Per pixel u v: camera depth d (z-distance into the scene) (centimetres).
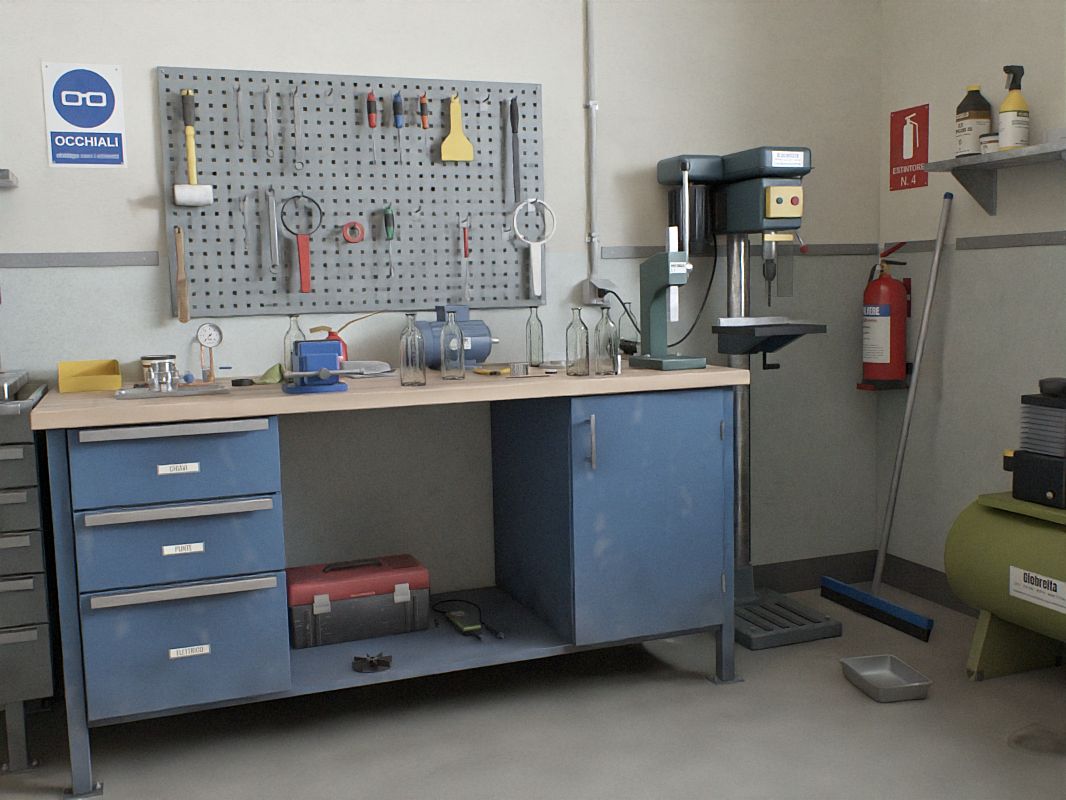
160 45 296.8
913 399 354.3
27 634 250.8
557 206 342.9
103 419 233.8
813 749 258.8
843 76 376.5
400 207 323.1
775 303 375.2
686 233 303.6
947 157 353.8
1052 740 260.5
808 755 255.6
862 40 377.9
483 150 330.6
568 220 344.7
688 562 292.7
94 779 252.1
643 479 285.4
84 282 295.5
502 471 331.1
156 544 242.6
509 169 334.2
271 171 308.7
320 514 324.8
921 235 367.7
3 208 286.7
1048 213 316.3
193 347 307.3
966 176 331.2
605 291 340.2
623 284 353.7
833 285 383.1
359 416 326.3
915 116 366.4
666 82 352.5
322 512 325.0
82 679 241.6
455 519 340.4
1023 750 255.4
